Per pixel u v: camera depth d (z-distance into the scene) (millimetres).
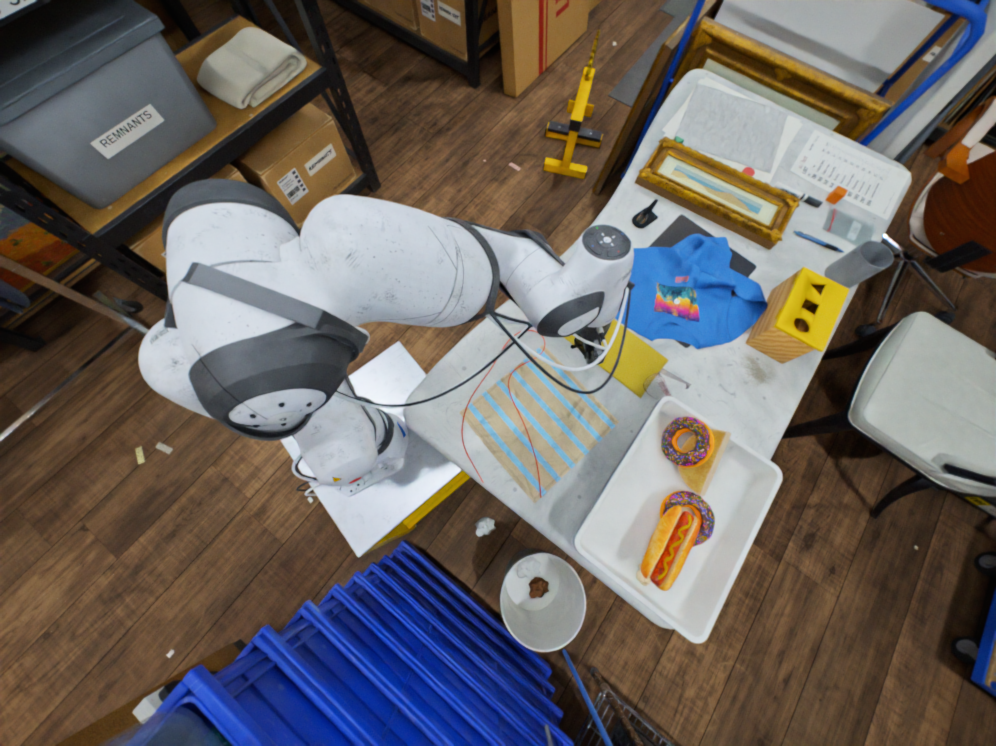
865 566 1458
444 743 540
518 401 867
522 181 2018
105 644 1316
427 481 904
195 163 1239
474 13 1887
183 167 1233
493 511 1485
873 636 1384
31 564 1388
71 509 1449
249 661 441
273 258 293
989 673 1217
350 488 886
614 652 1346
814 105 1218
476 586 1400
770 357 918
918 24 1178
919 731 1299
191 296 269
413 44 2260
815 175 1108
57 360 1635
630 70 2305
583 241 509
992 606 1306
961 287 1875
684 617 696
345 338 298
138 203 1183
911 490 1245
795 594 1421
